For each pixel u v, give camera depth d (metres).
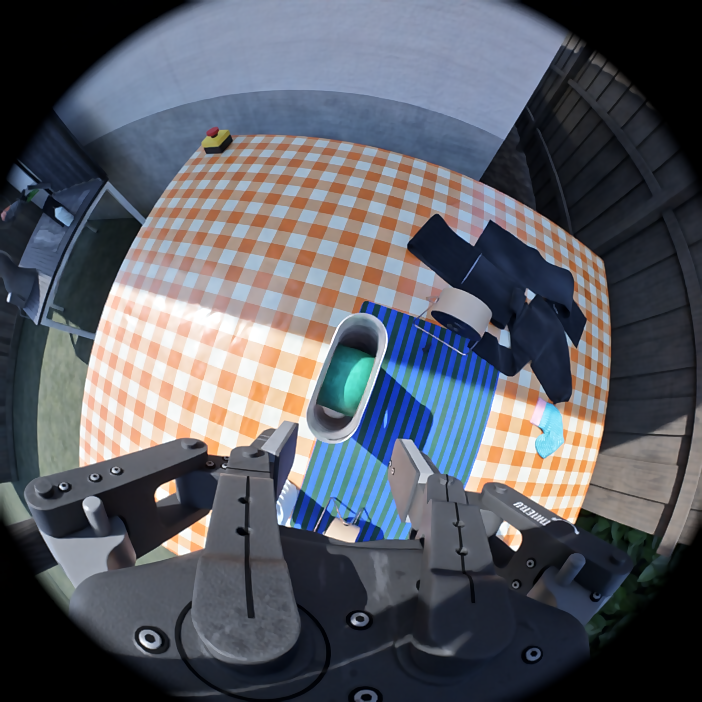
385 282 0.497
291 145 0.553
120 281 0.475
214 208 0.512
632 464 0.477
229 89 0.456
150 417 0.434
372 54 0.329
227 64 0.344
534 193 1.555
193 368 0.455
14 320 1.032
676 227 0.284
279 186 0.526
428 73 0.356
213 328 0.469
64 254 0.629
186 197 0.517
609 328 0.521
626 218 0.574
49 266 0.596
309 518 0.422
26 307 0.554
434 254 0.505
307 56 0.350
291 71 0.406
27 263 0.591
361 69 0.388
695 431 0.205
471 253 0.511
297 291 0.487
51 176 0.488
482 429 0.461
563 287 0.485
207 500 0.059
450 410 0.464
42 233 0.624
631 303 0.643
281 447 0.081
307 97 0.513
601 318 0.523
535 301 0.504
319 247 0.503
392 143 0.658
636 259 0.591
